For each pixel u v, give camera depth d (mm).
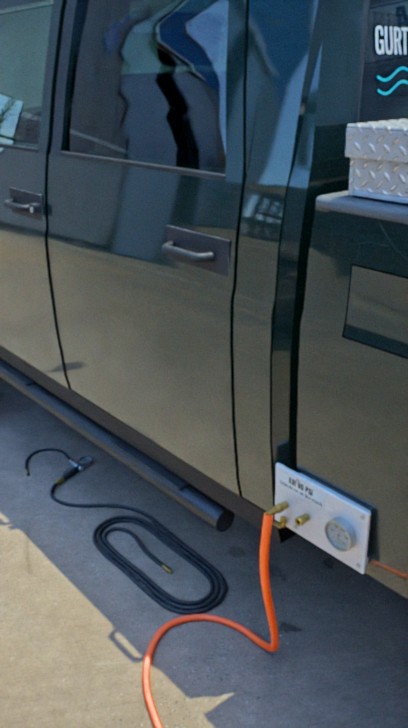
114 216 1999
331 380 1487
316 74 1442
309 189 1495
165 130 2370
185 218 1751
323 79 1452
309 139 1469
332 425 1525
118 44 2202
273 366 1633
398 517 1455
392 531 1484
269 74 1500
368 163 1338
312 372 1525
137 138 2314
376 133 1293
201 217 1704
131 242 1958
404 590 1527
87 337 2306
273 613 1826
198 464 2030
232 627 2253
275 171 1512
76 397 2581
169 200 1792
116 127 2325
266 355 1628
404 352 1323
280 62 1475
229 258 1650
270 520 1668
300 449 1634
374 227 1330
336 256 1408
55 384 2698
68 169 2161
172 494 2207
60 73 2157
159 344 1969
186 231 1747
